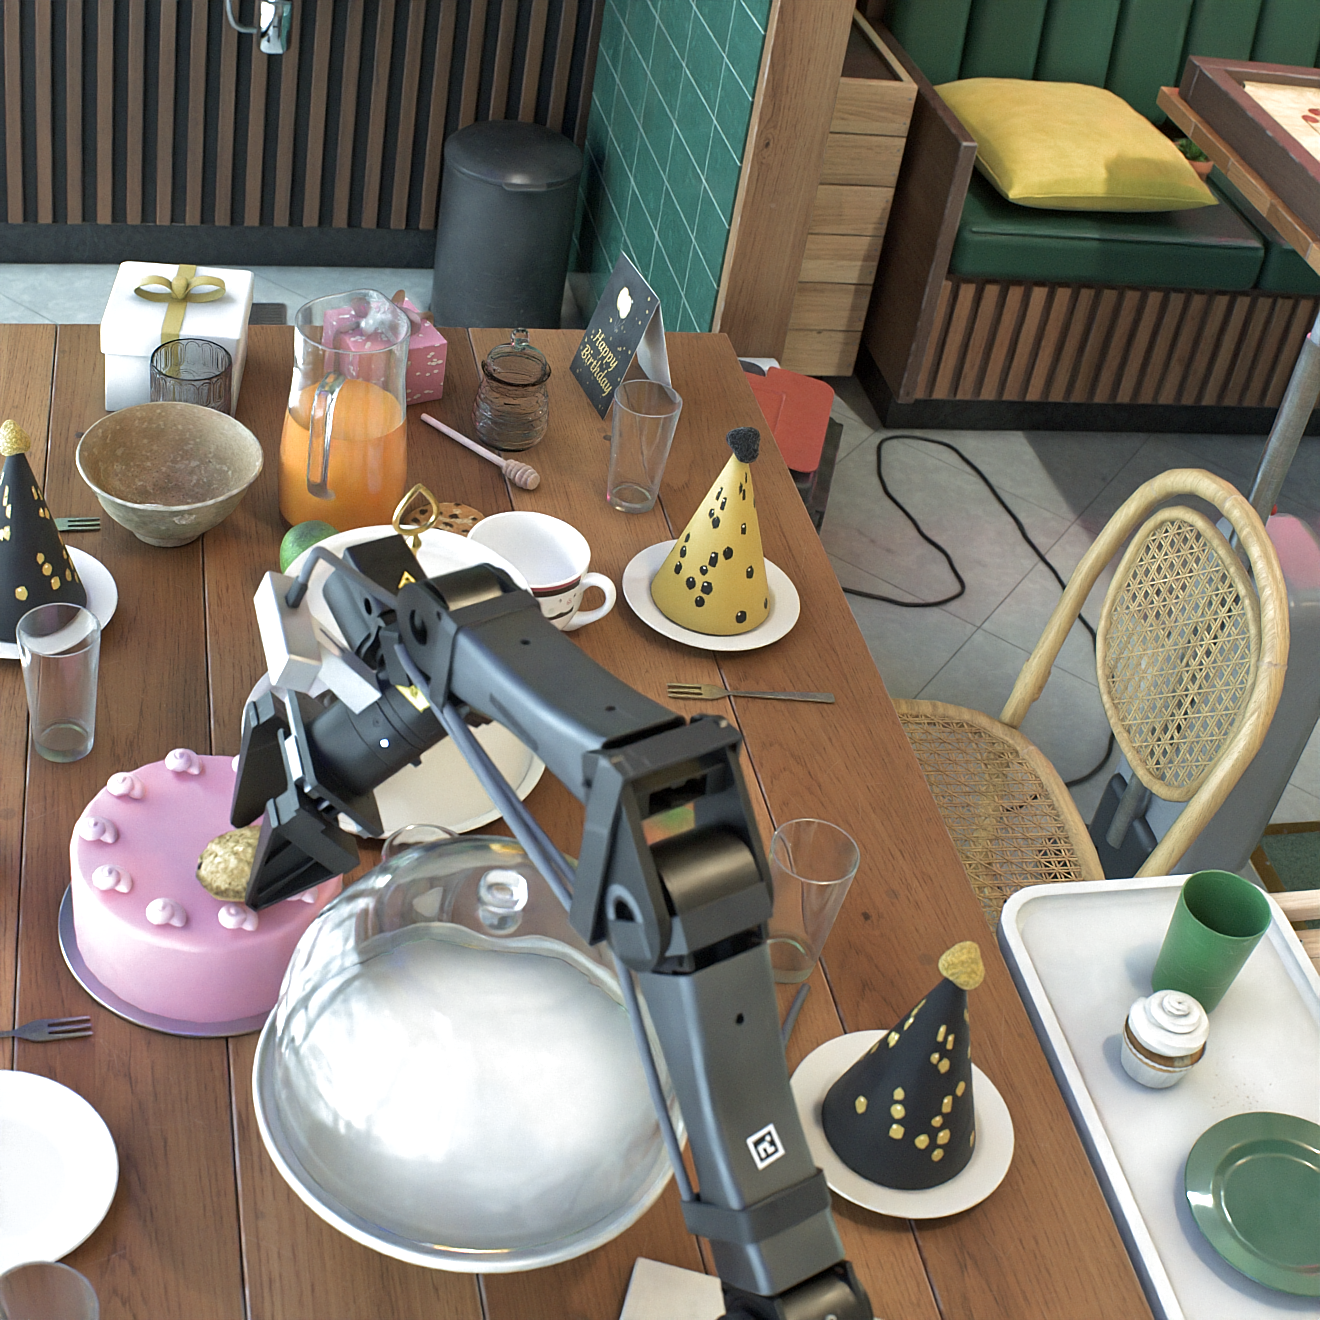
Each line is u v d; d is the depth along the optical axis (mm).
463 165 3401
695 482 1981
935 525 3313
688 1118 1064
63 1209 1207
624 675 1723
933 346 3389
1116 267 3325
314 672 1202
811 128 2678
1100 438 3614
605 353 2065
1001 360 3430
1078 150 3273
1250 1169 1352
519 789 1564
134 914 1324
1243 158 2868
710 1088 1045
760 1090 1061
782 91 2637
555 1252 1129
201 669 1665
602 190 3557
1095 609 3170
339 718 1280
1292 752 2236
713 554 1741
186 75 3506
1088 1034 1456
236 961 1323
